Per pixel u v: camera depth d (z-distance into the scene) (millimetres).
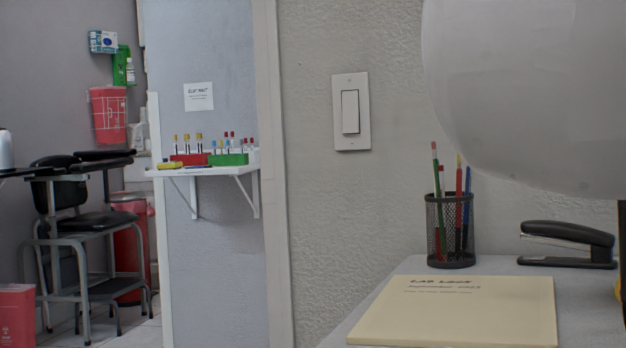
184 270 3198
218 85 3060
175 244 3202
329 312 1384
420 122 1290
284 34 1365
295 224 1392
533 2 240
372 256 1344
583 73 234
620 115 234
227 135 3002
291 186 1388
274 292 1407
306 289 1396
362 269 1353
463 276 1085
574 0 232
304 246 1390
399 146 1307
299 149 1375
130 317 4943
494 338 805
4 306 4240
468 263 1178
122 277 5192
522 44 243
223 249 3121
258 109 1384
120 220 4583
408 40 1285
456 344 805
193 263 3179
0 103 4480
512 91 250
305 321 1403
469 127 269
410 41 1284
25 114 4673
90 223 4456
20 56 4644
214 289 3154
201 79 3085
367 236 1344
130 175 5586
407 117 1297
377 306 958
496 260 1216
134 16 5816
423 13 284
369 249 1344
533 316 873
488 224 1265
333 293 1377
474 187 1267
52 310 4854
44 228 4405
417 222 1308
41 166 4570
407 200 1311
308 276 1392
